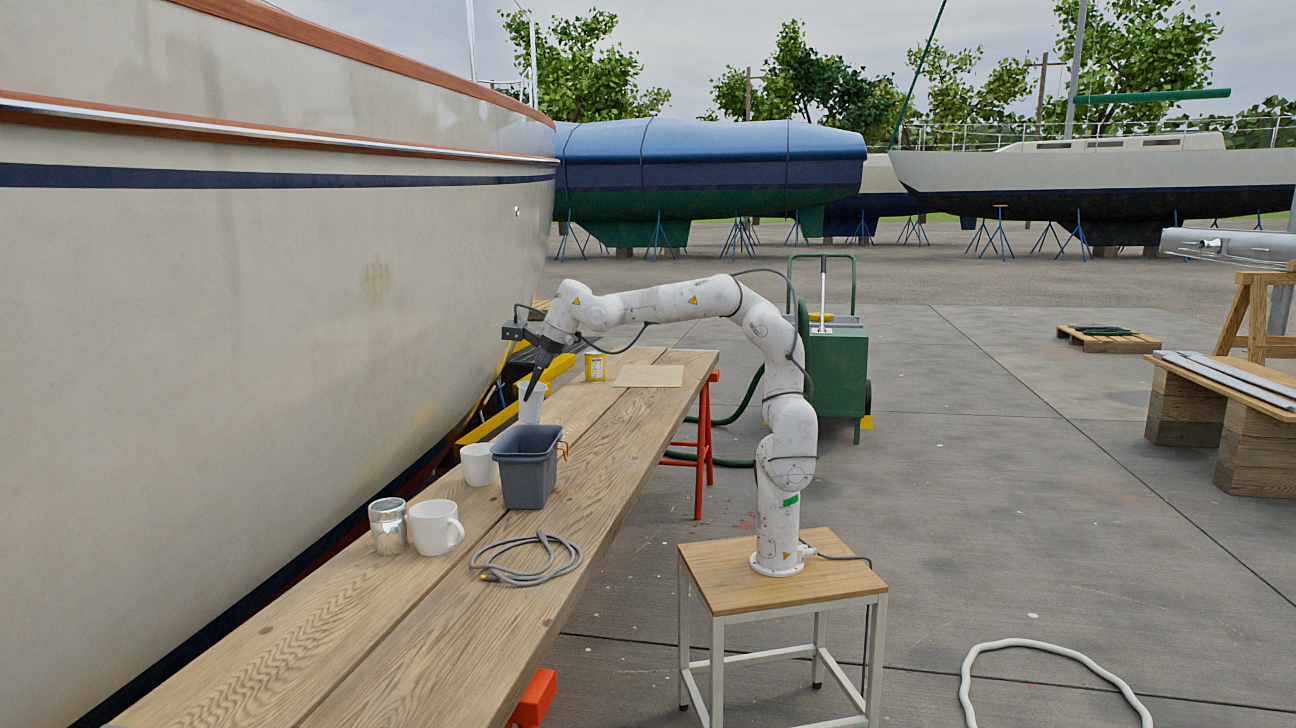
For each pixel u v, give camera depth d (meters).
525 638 1.089
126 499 1.154
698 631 2.207
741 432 4.158
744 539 1.780
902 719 1.811
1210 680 1.945
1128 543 2.730
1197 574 2.497
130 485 1.157
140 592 1.241
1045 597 2.364
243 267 1.341
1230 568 2.535
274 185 1.411
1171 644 2.104
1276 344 5.106
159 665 1.389
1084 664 2.009
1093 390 4.970
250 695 0.964
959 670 1.999
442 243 2.213
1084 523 2.907
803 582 1.571
